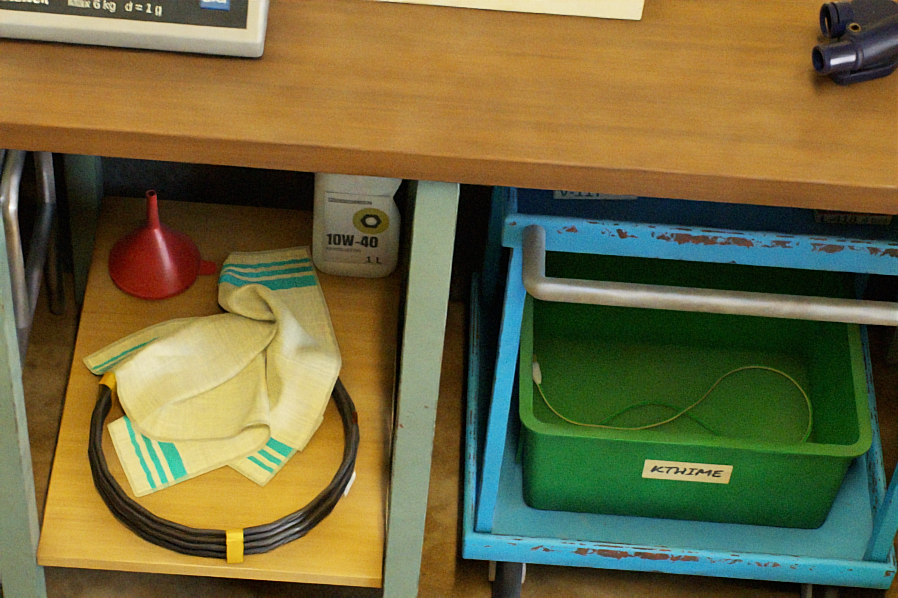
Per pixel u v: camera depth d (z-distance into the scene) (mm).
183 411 2571
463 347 2907
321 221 2663
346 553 2467
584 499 2543
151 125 1897
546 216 2106
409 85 1950
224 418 2569
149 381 2573
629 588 2679
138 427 2539
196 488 2511
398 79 1954
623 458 2476
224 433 2549
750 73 1989
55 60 1940
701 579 2694
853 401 2494
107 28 1929
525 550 2504
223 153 1907
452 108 1935
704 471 2489
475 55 1981
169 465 2521
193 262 2711
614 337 2730
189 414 2570
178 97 1921
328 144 1897
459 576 2673
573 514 2567
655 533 2557
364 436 2575
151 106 1911
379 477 2538
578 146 1915
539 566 2691
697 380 2705
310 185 2804
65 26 1928
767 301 2062
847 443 2502
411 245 2031
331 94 1936
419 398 2195
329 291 2716
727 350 2736
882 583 2524
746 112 1956
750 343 2729
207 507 2496
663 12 2034
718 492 2521
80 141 1903
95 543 2455
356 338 2670
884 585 2527
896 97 1981
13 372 2202
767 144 1931
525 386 2467
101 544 2454
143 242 2671
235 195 2823
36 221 2711
